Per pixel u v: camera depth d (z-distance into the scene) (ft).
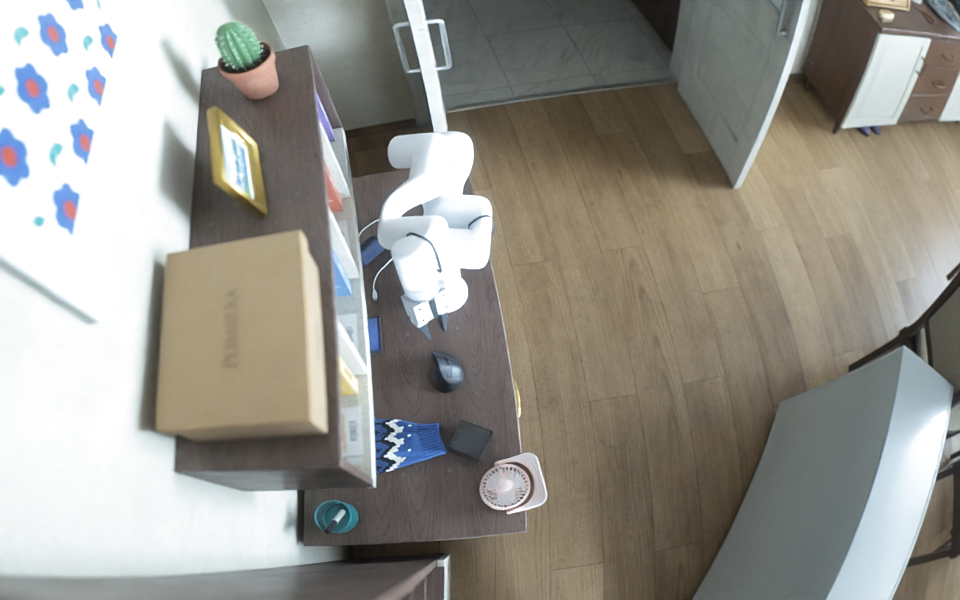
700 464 4.969
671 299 6.028
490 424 4.198
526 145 7.937
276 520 4.005
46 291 2.062
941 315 2.354
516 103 8.347
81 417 2.171
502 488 3.788
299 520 4.528
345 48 7.563
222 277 2.732
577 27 8.550
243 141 3.457
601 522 5.232
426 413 4.457
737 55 5.004
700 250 6.089
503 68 8.767
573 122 7.773
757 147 5.295
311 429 2.474
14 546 1.683
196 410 2.451
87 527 2.050
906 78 3.637
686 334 5.747
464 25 9.567
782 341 5.025
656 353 5.838
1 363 1.831
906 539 1.714
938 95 3.419
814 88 5.926
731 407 5.067
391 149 4.272
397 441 4.350
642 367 5.850
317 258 3.018
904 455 2.090
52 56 2.322
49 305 2.122
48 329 2.092
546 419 6.111
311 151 3.380
